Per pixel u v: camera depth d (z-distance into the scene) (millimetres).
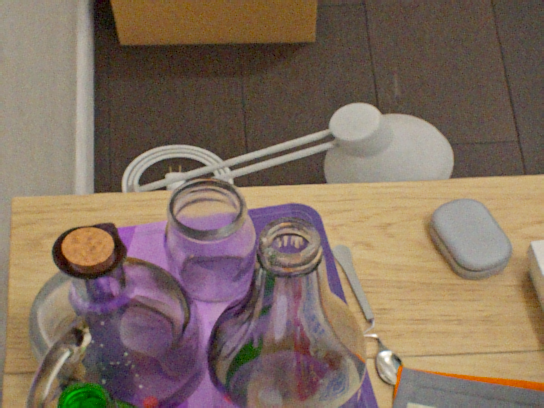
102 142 1880
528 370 908
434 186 985
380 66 1947
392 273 947
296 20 1915
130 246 959
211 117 1901
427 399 894
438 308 932
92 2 1992
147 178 1848
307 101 1915
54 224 970
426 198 980
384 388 901
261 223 968
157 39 1956
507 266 950
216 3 1871
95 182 1845
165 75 1941
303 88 1927
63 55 1702
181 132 1888
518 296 937
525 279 944
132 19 1905
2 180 1197
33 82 1425
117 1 1862
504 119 1897
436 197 980
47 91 1531
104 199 981
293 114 1903
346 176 1430
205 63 1952
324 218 971
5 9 1273
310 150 1412
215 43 1969
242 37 1955
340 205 977
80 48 1867
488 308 932
